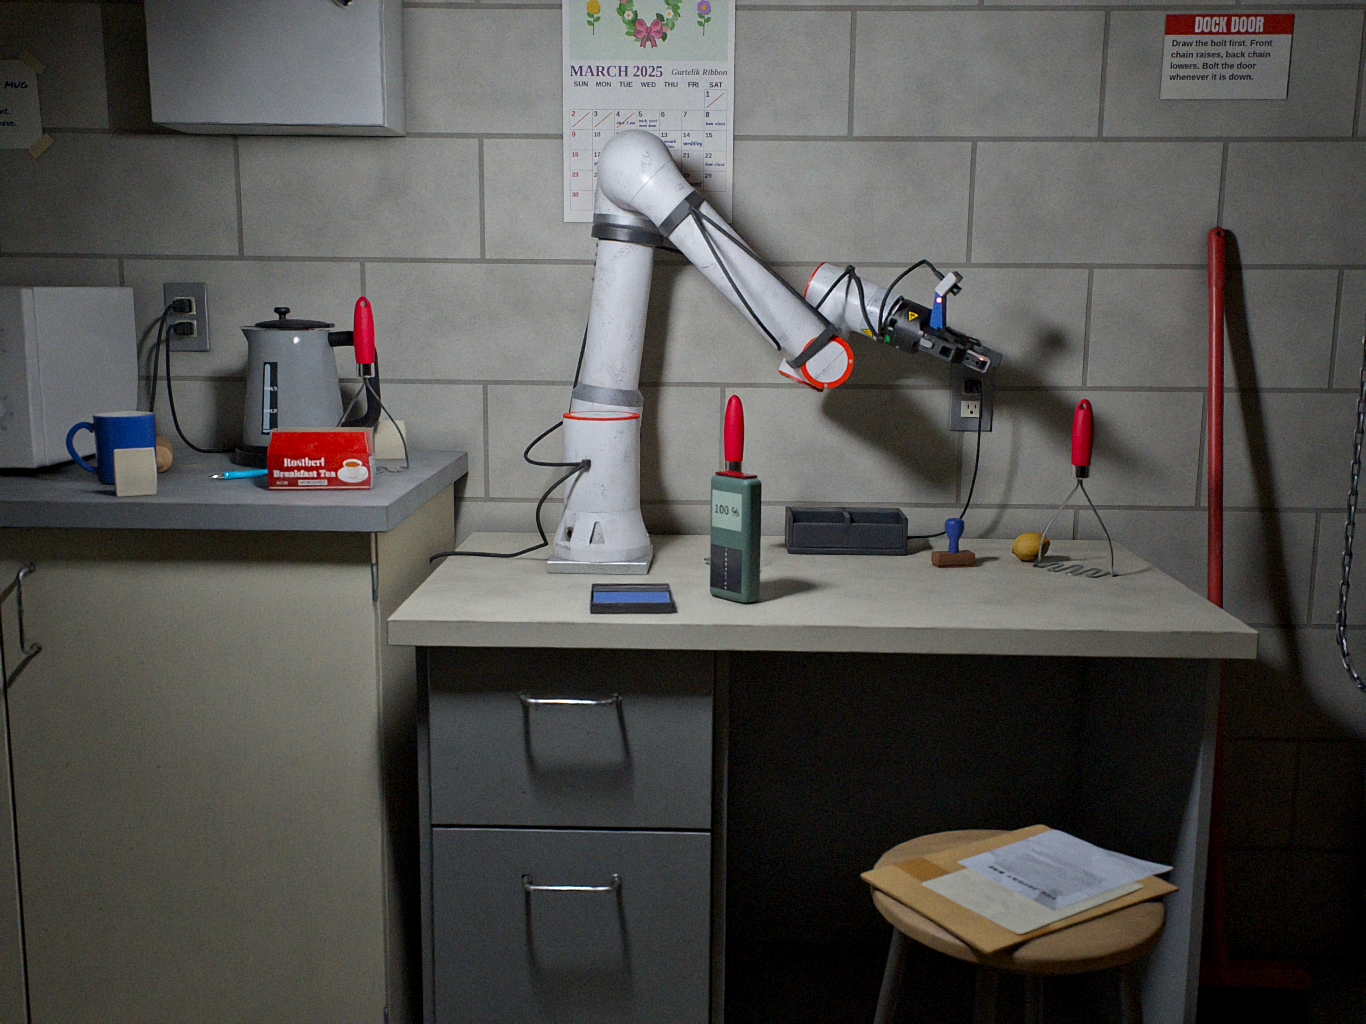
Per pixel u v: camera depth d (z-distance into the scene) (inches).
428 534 81.80
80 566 69.24
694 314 88.18
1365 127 85.32
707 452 89.69
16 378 74.16
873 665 90.75
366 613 69.32
